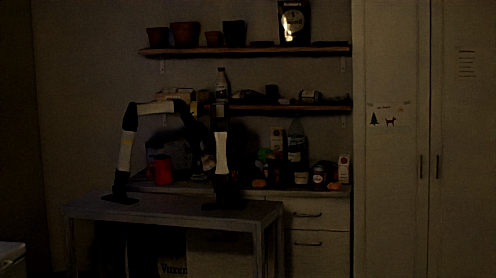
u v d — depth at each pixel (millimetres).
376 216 3638
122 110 4451
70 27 4422
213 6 4217
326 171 3851
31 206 4504
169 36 4304
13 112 4288
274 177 3801
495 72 3390
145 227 4329
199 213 3458
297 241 3831
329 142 4226
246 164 4271
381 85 3514
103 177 4561
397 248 3646
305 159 4273
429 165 3561
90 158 4555
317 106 3982
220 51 4036
